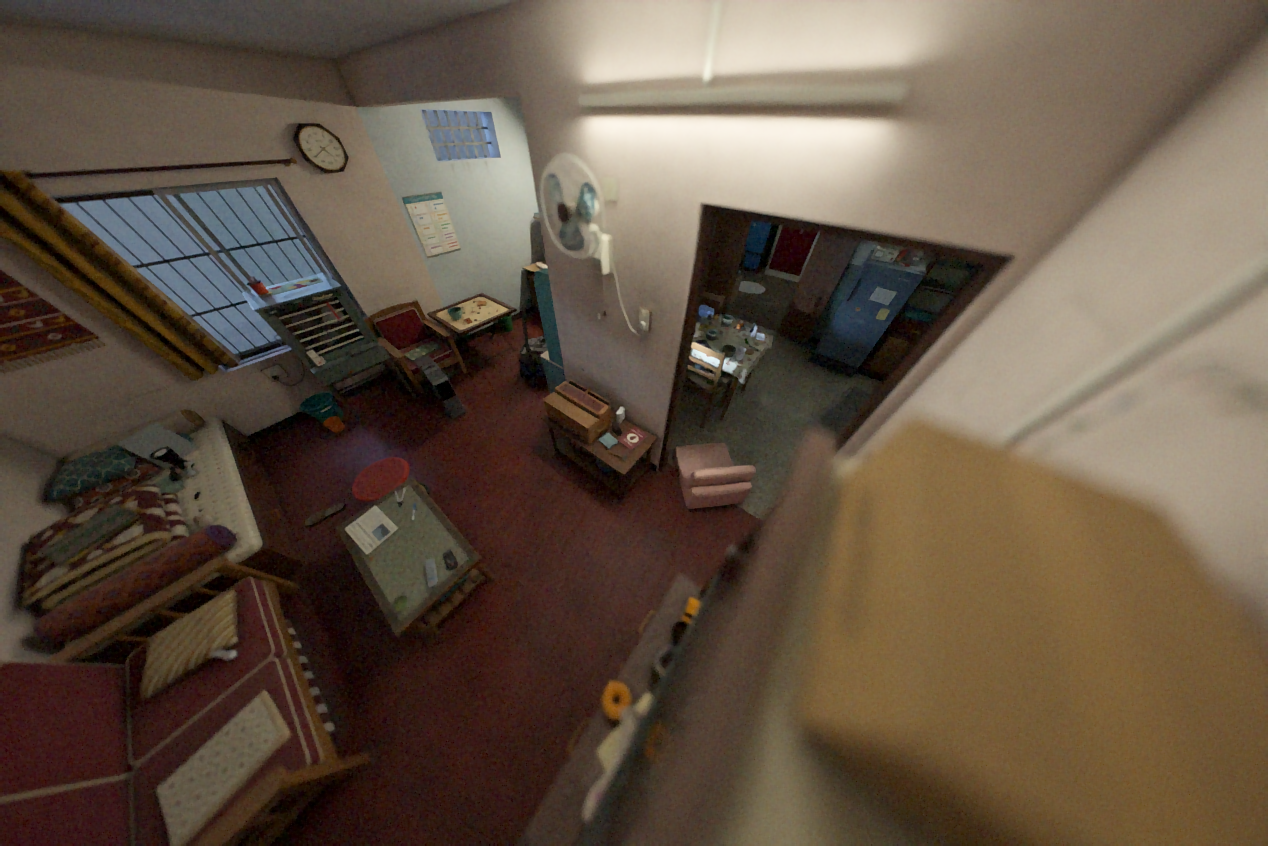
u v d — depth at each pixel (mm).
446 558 1669
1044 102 624
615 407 2473
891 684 195
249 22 1400
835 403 3360
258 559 1756
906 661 193
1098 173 630
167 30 1500
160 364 2158
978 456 305
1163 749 155
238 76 1898
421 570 1640
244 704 1258
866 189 874
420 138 2773
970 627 197
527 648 1732
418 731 1471
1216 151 445
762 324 4676
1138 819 139
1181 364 324
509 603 1898
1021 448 516
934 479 284
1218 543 259
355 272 2842
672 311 1576
